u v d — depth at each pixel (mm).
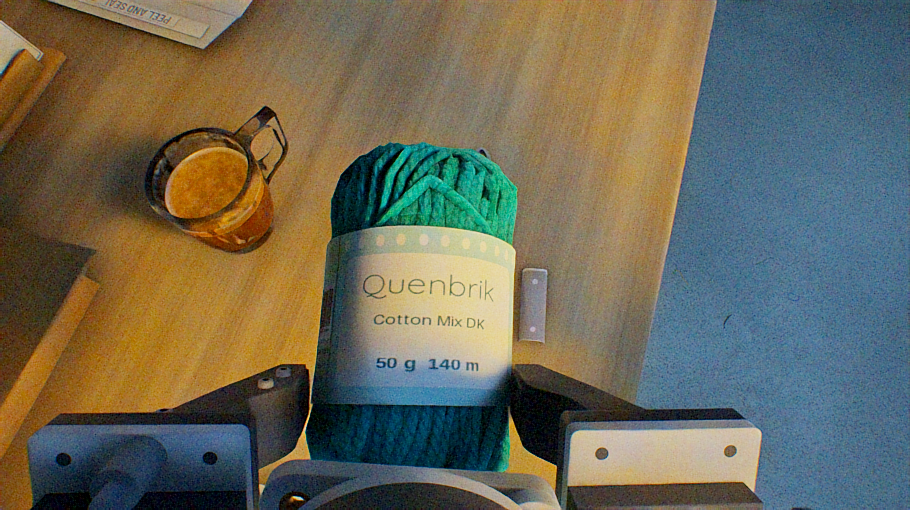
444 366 180
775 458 1262
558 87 554
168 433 120
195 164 457
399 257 187
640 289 477
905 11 1704
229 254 501
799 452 1265
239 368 464
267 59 578
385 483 97
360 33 586
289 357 466
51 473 120
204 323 479
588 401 167
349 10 598
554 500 108
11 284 345
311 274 492
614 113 541
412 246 188
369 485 97
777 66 1645
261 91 564
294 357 466
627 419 132
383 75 566
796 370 1330
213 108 558
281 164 533
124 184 530
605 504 122
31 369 445
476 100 551
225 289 489
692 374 1335
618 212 504
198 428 123
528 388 181
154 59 583
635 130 534
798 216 1472
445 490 96
